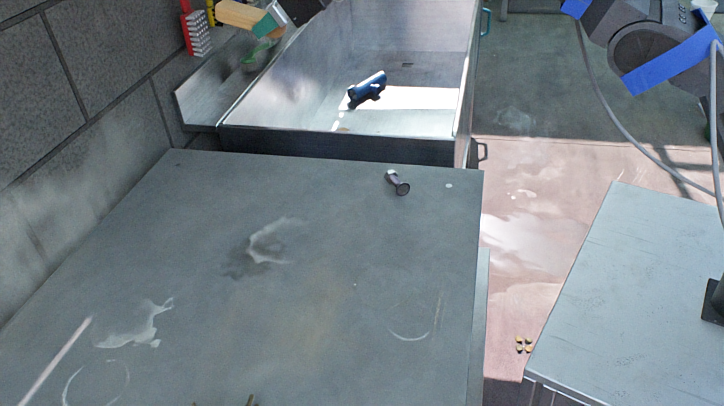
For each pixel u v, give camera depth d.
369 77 1.927
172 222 0.921
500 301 1.841
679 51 0.492
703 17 0.500
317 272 0.800
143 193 0.997
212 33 1.316
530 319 1.771
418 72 2.046
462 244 0.826
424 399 0.621
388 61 2.149
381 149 1.128
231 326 0.728
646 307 0.687
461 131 1.282
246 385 0.653
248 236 0.877
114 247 0.879
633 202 0.855
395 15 2.146
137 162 1.072
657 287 0.712
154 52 1.096
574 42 3.576
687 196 2.219
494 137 2.692
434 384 0.636
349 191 0.957
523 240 2.075
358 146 1.136
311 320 0.727
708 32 0.482
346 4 2.102
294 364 0.672
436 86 1.940
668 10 0.513
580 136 2.644
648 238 0.787
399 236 0.851
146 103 1.084
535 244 2.052
